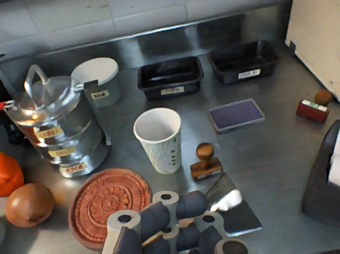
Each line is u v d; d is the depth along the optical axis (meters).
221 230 0.215
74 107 0.424
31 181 0.530
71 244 0.423
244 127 0.537
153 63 0.680
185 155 0.512
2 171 0.470
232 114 0.552
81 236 0.331
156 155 0.435
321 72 0.574
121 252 0.148
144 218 0.182
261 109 0.565
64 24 0.689
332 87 0.548
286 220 0.395
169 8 0.690
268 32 0.729
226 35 0.721
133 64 0.753
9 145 0.617
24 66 0.720
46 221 0.460
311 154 0.467
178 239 0.210
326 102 0.526
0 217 0.482
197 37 0.716
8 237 0.451
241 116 0.544
